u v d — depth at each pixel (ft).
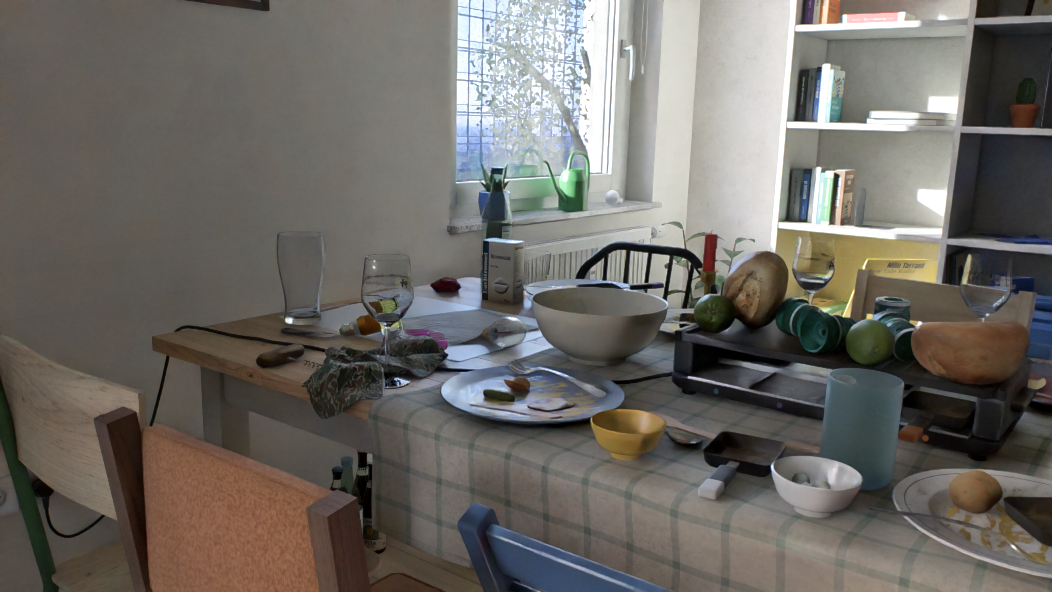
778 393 4.147
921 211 10.895
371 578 7.376
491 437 3.758
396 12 7.841
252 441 7.258
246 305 7.019
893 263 10.208
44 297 5.757
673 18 11.786
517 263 6.517
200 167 6.521
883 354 3.809
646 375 4.792
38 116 5.567
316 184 7.404
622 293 5.389
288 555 2.629
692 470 3.486
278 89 6.967
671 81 11.989
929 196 10.814
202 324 6.725
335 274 7.713
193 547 2.930
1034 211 10.155
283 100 7.020
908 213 10.990
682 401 4.362
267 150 6.967
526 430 3.891
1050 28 9.362
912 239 9.903
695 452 3.688
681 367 4.452
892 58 10.845
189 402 6.732
